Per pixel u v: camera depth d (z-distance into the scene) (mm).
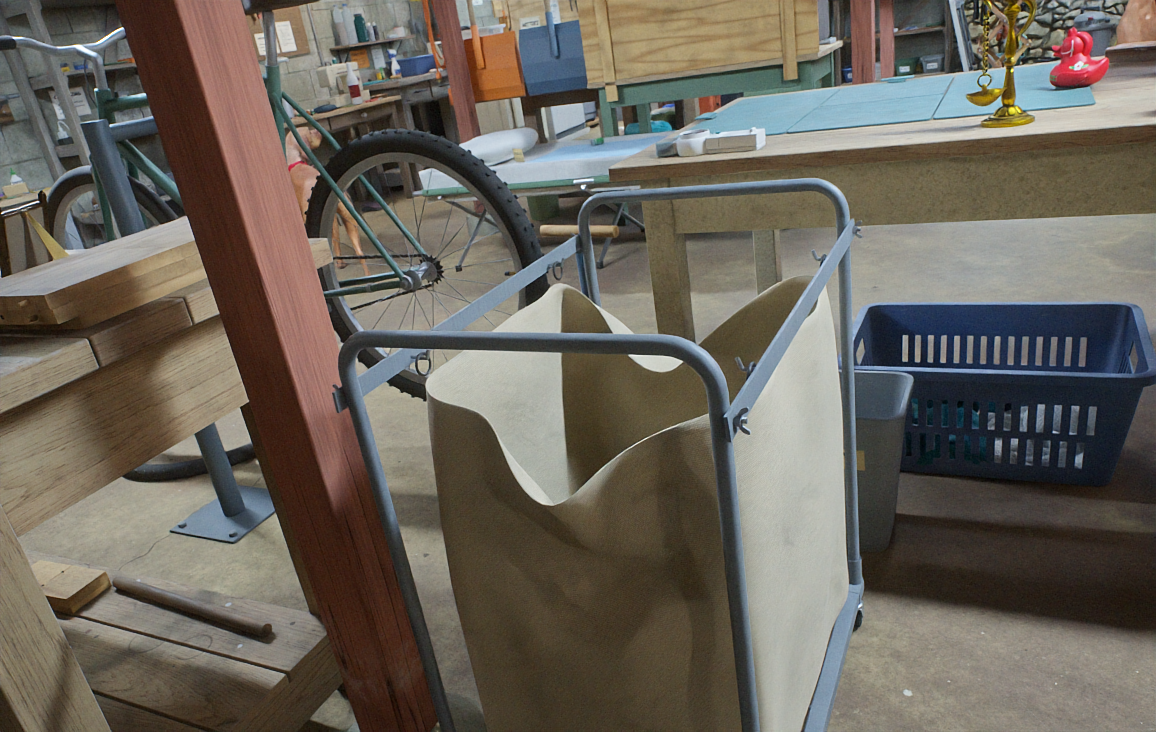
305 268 1019
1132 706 1274
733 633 843
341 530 1093
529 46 4644
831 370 1172
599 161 3764
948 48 7557
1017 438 1804
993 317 2074
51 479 1020
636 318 3235
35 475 1003
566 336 785
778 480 949
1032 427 1777
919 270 3226
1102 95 1385
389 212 2017
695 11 4014
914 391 1843
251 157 940
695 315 3161
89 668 1466
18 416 983
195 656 1450
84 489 1057
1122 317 1946
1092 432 1911
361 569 1131
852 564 1469
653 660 981
